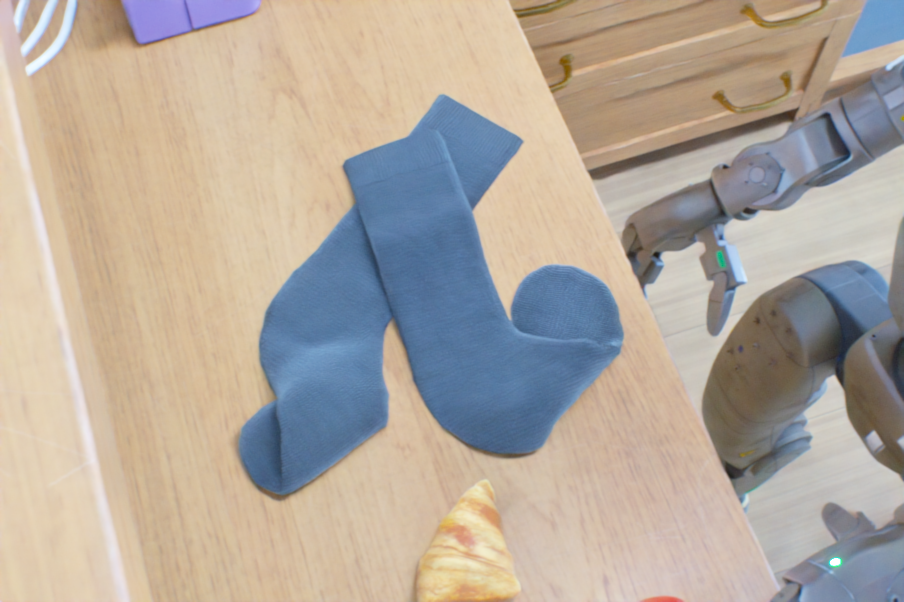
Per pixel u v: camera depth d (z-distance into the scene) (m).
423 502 0.825
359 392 0.837
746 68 1.813
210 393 0.860
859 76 1.976
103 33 0.997
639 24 1.623
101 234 0.915
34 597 0.199
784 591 0.676
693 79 1.790
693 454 0.840
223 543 0.813
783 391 1.146
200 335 0.879
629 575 0.804
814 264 1.924
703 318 1.883
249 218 0.921
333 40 0.994
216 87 0.974
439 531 0.796
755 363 1.158
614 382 0.864
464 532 0.782
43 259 0.226
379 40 0.994
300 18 1.004
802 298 1.109
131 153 0.947
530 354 0.848
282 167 0.941
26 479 0.208
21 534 0.203
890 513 1.748
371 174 0.923
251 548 0.811
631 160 2.008
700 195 1.061
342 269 0.893
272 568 0.806
